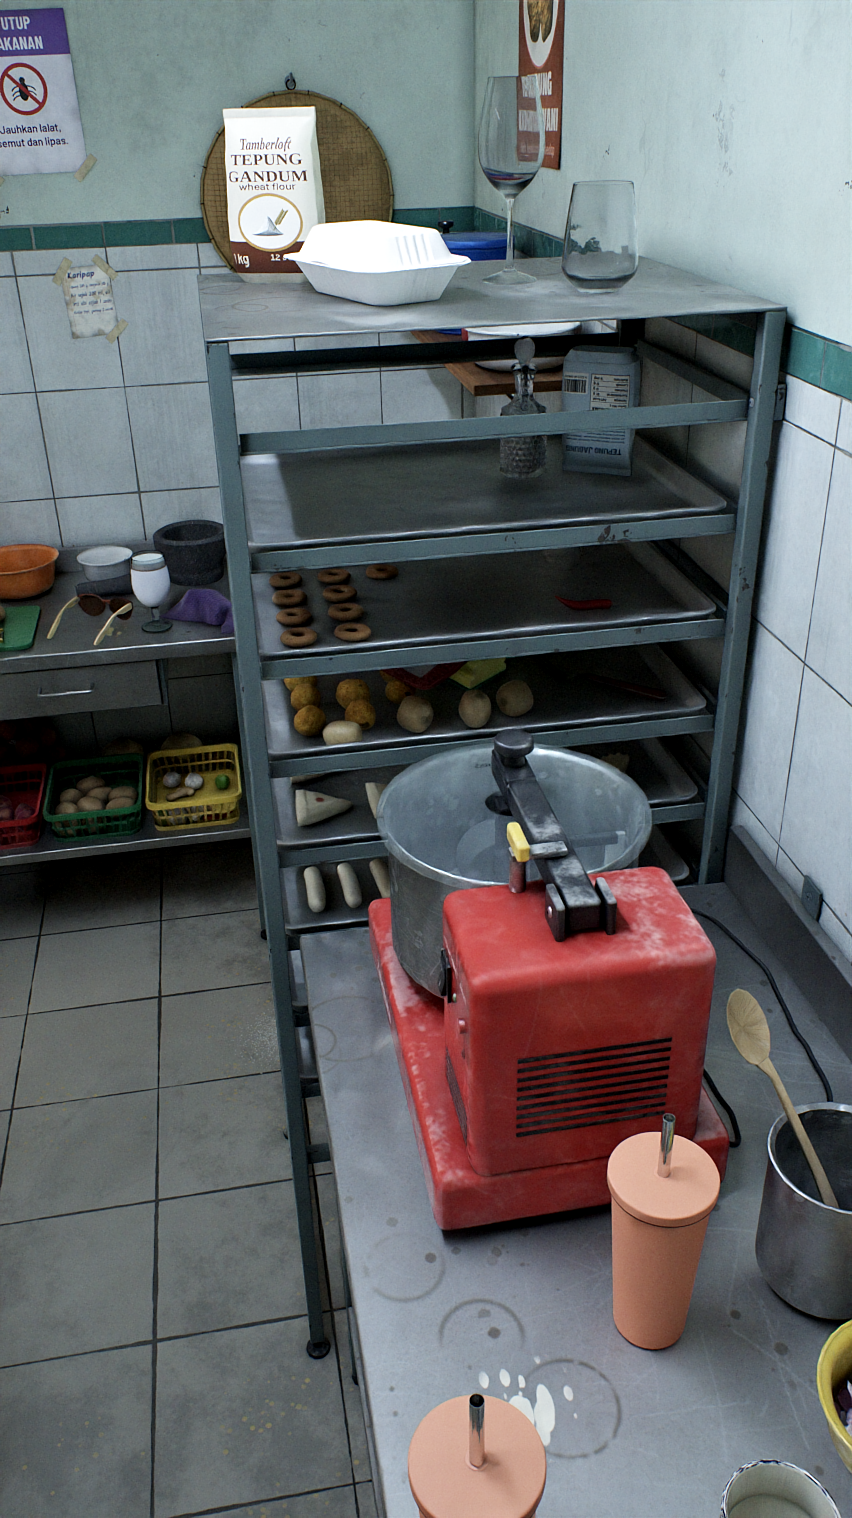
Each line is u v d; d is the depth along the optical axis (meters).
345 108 2.599
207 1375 1.983
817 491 1.322
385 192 2.682
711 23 1.457
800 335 1.322
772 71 1.322
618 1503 0.935
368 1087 1.330
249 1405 1.936
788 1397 1.006
